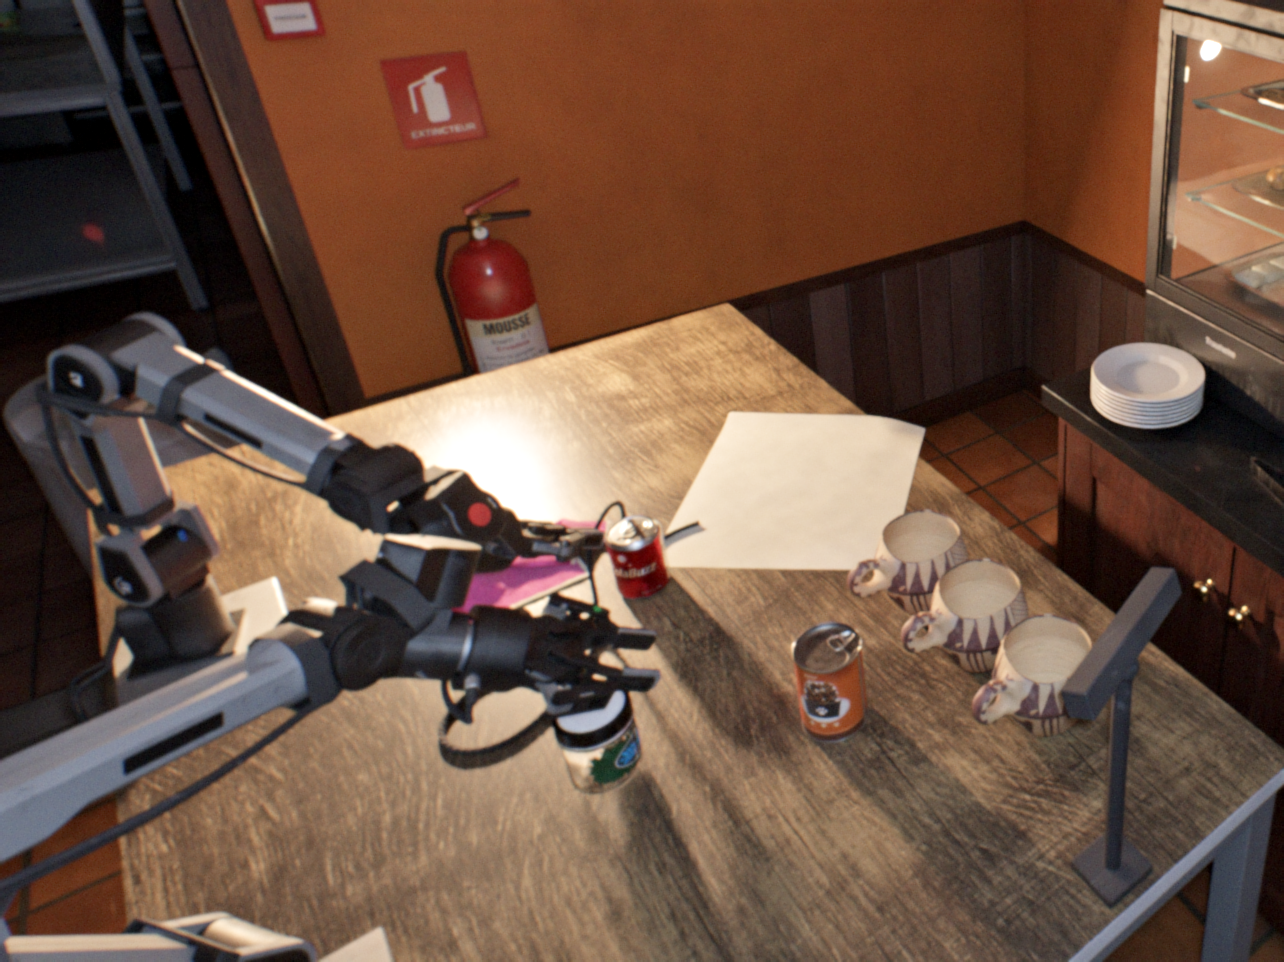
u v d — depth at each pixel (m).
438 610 0.890
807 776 1.116
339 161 2.001
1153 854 1.050
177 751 0.696
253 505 1.477
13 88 3.252
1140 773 1.135
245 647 1.227
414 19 1.994
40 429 2.021
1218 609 1.637
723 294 2.637
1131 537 1.775
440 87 2.063
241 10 1.825
